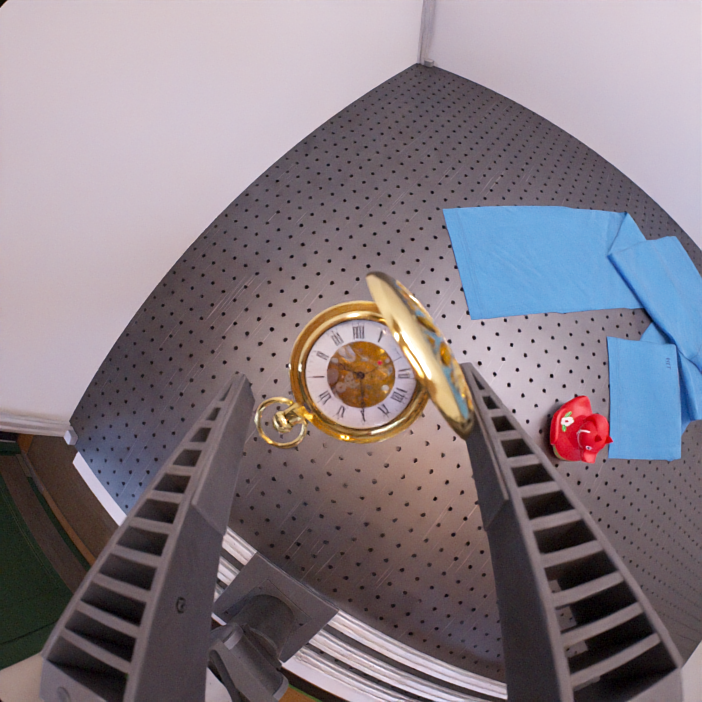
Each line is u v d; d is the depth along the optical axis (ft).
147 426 1.321
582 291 1.422
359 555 1.181
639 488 1.177
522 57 1.434
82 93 0.553
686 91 0.760
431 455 1.274
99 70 0.540
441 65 1.890
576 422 1.133
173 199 1.246
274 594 1.053
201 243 1.540
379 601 1.126
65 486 3.479
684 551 1.038
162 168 1.080
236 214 1.575
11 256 0.667
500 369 1.349
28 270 0.768
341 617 1.056
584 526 0.171
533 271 1.450
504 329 1.391
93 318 1.208
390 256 1.486
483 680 0.943
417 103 1.780
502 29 1.313
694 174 1.158
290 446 0.384
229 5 0.692
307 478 1.263
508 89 1.753
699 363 1.262
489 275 1.446
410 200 1.564
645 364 1.286
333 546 1.193
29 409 1.025
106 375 1.384
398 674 0.977
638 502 1.159
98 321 1.247
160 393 1.357
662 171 1.371
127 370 1.388
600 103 1.346
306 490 1.251
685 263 1.471
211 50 0.825
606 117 1.402
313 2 0.930
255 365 1.379
